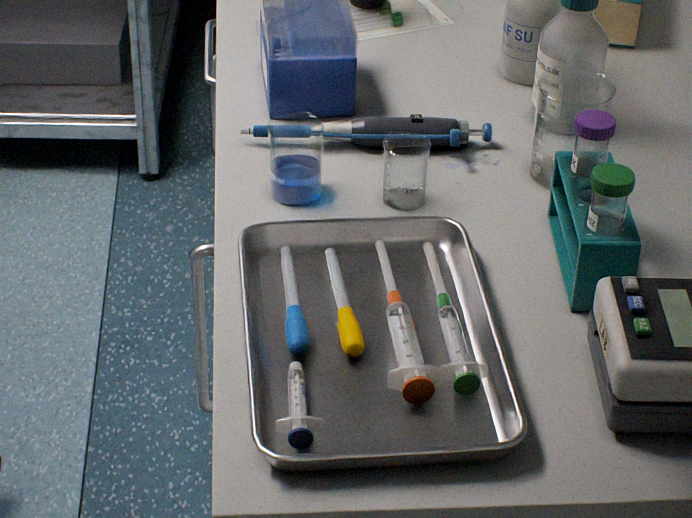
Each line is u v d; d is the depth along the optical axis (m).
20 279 2.683
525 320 1.151
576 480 1.000
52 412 2.377
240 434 1.030
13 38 2.959
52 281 2.681
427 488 0.990
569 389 1.082
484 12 1.626
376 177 1.326
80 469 2.267
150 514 2.190
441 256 1.221
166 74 3.119
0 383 2.435
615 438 1.038
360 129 1.353
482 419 1.049
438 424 1.043
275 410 1.051
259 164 1.339
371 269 1.202
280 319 1.142
